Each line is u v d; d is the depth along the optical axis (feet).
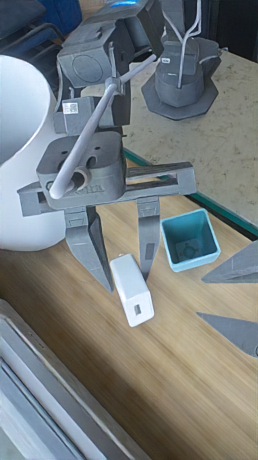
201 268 1.961
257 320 1.791
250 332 0.649
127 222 2.145
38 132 1.303
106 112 0.808
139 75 3.075
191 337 1.748
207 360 1.686
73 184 0.485
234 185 2.351
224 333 0.699
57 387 1.320
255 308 1.827
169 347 1.723
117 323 1.795
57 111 0.863
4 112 1.910
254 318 1.797
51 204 0.602
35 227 1.619
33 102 1.838
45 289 1.907
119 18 0.922
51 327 1.789
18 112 1.924
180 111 2.752
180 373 1.655
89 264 0.914
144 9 0.942
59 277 1.945
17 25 4.001
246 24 5.420
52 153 0.630
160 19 1.064
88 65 0.868
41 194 0.907
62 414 1.256
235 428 1.523
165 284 1.911
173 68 2.639
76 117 0.818
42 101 1.791
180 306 1.840
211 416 1.551
